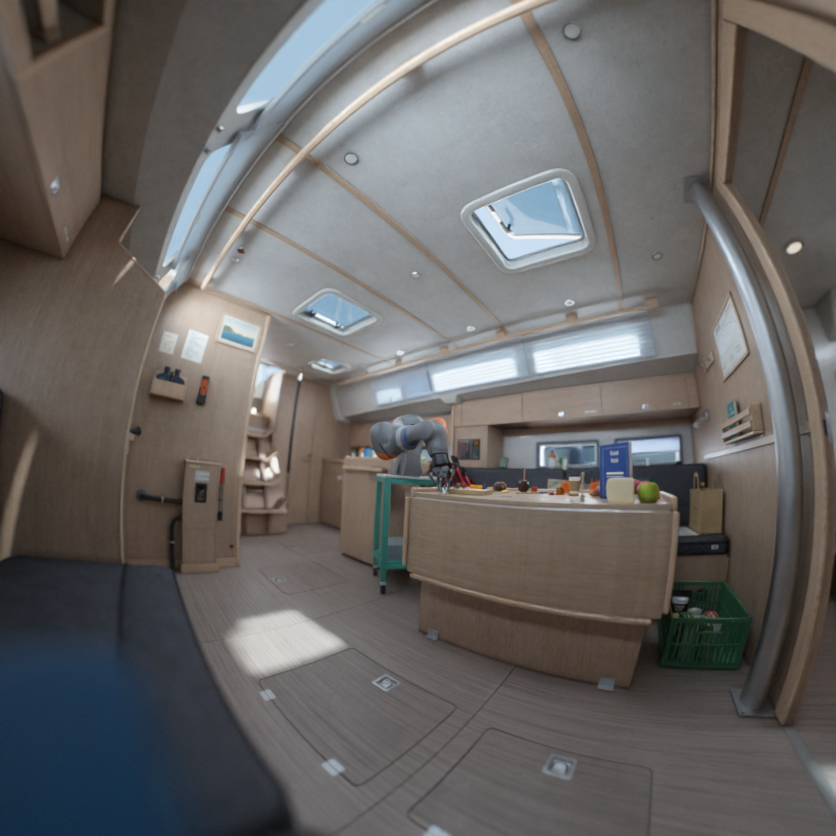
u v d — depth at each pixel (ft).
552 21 0.946
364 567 6.949
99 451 1.635
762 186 1.528
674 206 2.681
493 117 2.163
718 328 3.450
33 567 0.780
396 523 7.068
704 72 0.828
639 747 1.152
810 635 0.753
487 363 8.303
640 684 2.028
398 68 1.525
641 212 3.014
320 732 1.638
